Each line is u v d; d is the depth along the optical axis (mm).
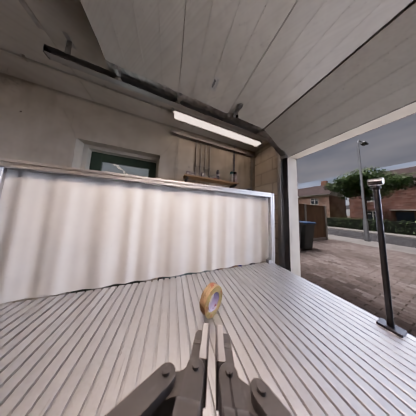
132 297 578
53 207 583
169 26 612
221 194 946
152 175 1572
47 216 575
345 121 933
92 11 576
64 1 637
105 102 1246
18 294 522
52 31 750
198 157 1679
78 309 487
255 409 55
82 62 786
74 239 605
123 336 393
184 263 799
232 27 606
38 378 295
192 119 1367
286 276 820
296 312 521
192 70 801
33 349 347
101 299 557
